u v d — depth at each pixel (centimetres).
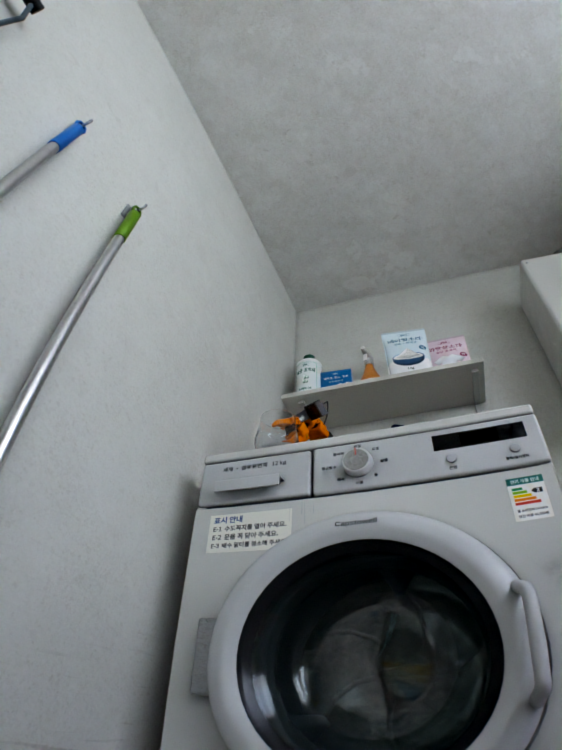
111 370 77.5
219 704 53.1
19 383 57.6
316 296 208.4
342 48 124.7
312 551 64.9
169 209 111.1
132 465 77.4
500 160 150.7
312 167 159.2
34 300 63.0
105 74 91.1
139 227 95.6
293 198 169.8
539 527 59.0
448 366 135.6
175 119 125.5
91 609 59.6
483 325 170.3
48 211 68.5
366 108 140.3
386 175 159.9
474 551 56.2
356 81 133.1
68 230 72.8
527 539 58.6
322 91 136.5
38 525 55.2
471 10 110.8
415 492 69.8
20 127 63.8
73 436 65.4
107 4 95.6
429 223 174.8
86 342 72.6
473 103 135.2
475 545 57.0
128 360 82.9
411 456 73.9
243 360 138.1
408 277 196.9
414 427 77.7
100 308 77.8
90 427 69.4
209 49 126.2
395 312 192.5
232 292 141.5
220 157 157.2
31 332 61.4
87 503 64.9
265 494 78.8
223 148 154.4
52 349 59.5
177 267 109.3
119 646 62.4
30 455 56.9
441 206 168.3
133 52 106.1
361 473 73.9
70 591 57.0
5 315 57.3
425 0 110.2
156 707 65.2
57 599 54.5
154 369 90.7
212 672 56.5
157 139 111.6
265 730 50.3
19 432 56.0
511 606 49.7
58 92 74.1
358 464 74.0
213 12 116.6
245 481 78.9
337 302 210.6
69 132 69.6
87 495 65.3
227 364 126.1
